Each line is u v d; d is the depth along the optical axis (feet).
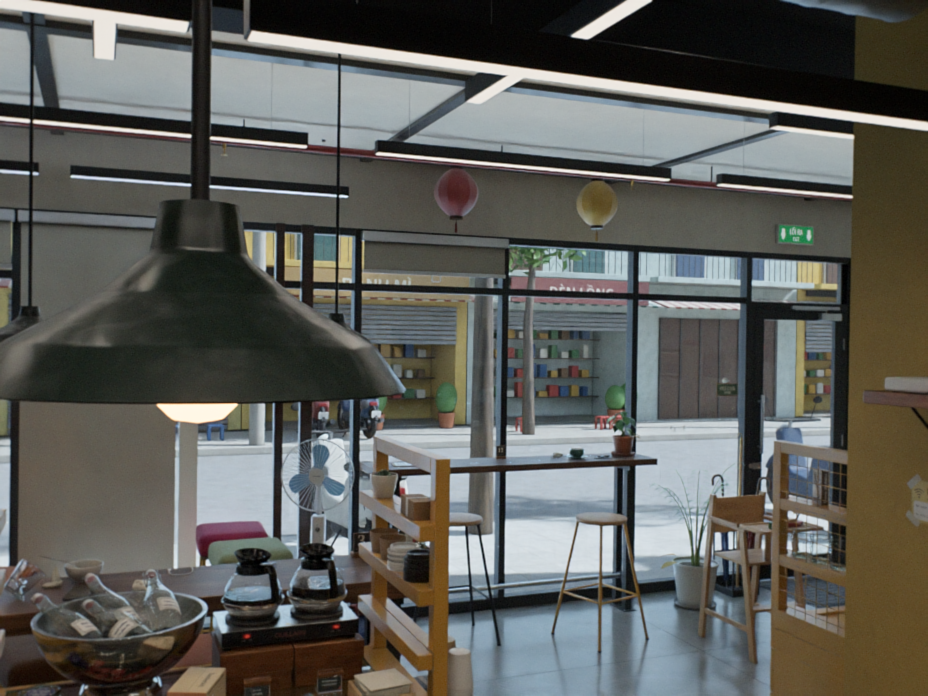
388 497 8.763
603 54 4.569
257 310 1.695
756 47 10.615
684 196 22.396
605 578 20.792
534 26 9.552
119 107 15.331
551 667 17.051
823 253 24.035
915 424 7.593
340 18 4.069
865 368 8.090
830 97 5.110
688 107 14.528
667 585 22.368
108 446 17.474
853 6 6.846
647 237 22.018
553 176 21.054
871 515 8.013
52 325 1.643
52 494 17.123
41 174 17.079
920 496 7.536
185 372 1.504
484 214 20.425
